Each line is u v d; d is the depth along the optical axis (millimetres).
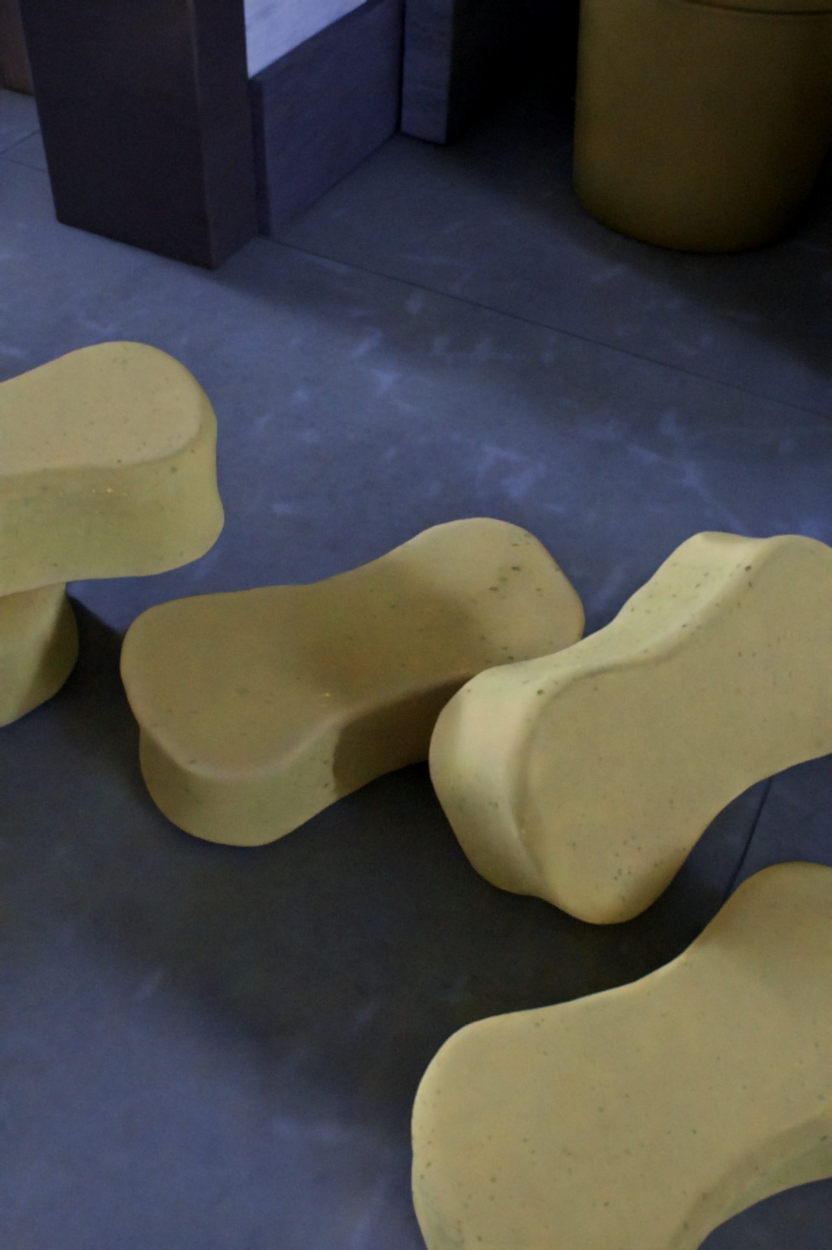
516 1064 348
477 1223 318
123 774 478
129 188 710
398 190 801
